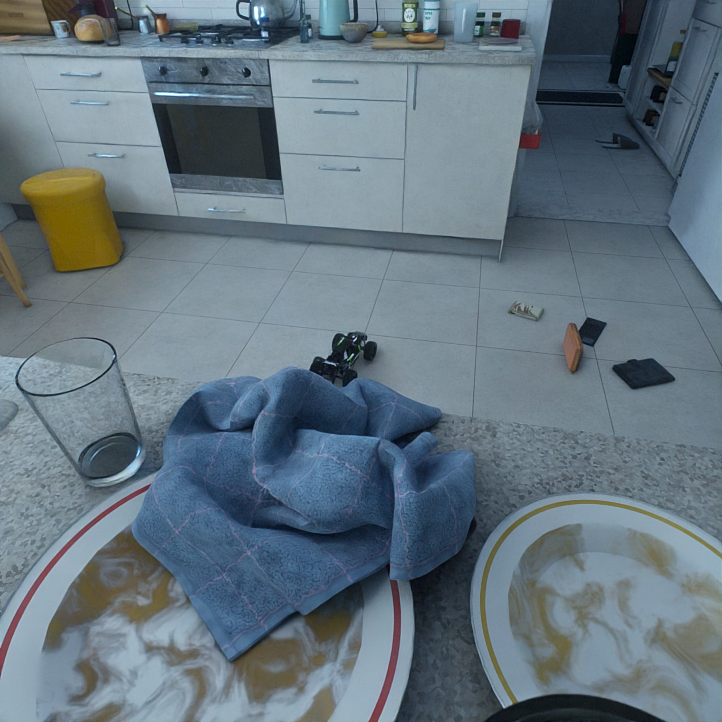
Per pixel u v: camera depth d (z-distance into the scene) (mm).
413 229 2547
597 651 308
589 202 3155
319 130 2343
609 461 427
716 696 289
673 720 280
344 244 2739
